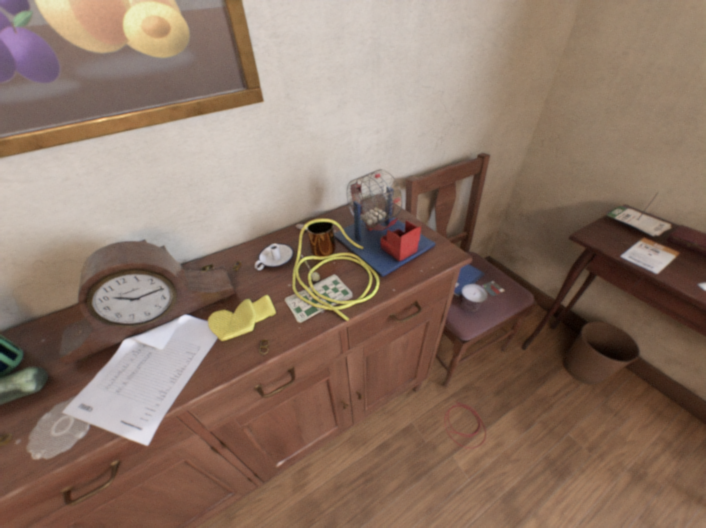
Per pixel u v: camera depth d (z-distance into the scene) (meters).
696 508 1.132
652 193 1.201
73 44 0.577
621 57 1.129
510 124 1.380
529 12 1.074
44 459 0.559
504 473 1.249
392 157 1.143
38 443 0.579
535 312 1.823
